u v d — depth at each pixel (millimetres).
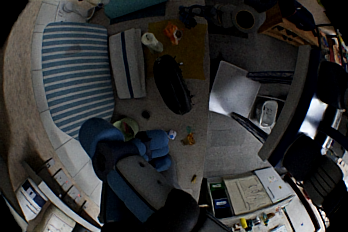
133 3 249
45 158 200
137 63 380
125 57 374
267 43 924
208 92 426
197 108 457
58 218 109
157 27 336
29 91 142
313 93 141
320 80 114
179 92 266
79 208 281
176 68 246
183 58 381
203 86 419
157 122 499
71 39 222
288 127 226
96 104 386
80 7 227
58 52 199
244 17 137
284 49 891
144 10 301
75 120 316
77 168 336
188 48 364
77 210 266
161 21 325
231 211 1161
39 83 176
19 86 98
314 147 135
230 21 173
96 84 368
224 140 1538
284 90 1130
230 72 1004
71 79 274
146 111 467
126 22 327
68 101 281
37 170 151
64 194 237
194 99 443
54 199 99
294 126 204
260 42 941
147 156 76
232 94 1094
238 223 1083
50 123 235
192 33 338
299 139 191
